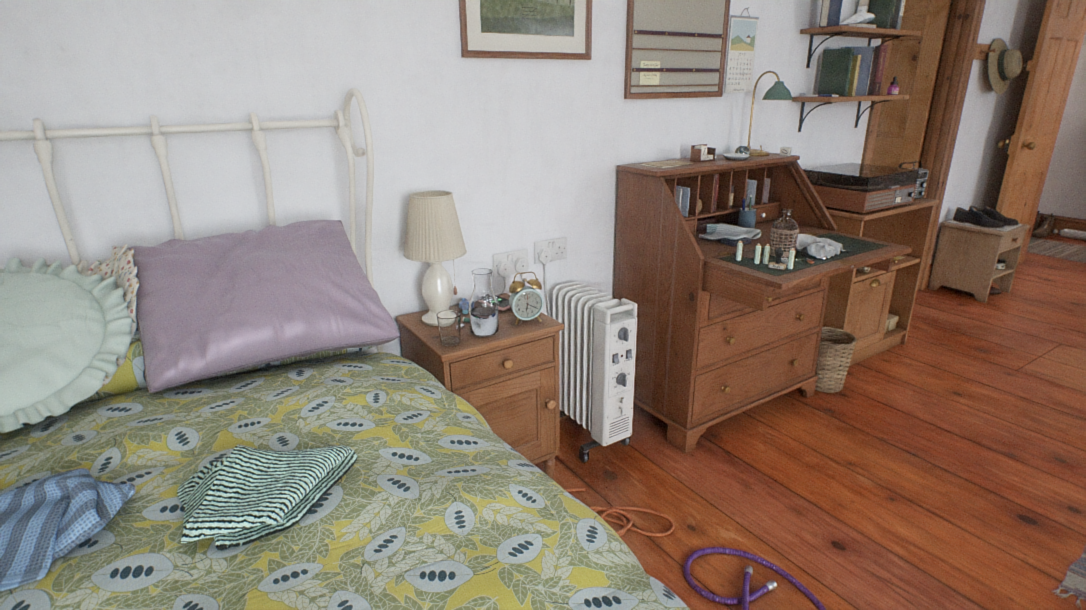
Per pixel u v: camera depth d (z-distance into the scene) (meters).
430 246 1.760
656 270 2.236
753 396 2.447
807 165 3.007
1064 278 4.263
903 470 2.177
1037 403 2.621
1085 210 5.298
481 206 2.058
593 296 2.160
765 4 2.538
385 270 1.930
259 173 1.651
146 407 1.148
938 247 3.972
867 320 2.921
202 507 0.800
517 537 0.827
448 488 0.905
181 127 1.419
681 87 2.389
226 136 1.584
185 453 0.999
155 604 0.700
